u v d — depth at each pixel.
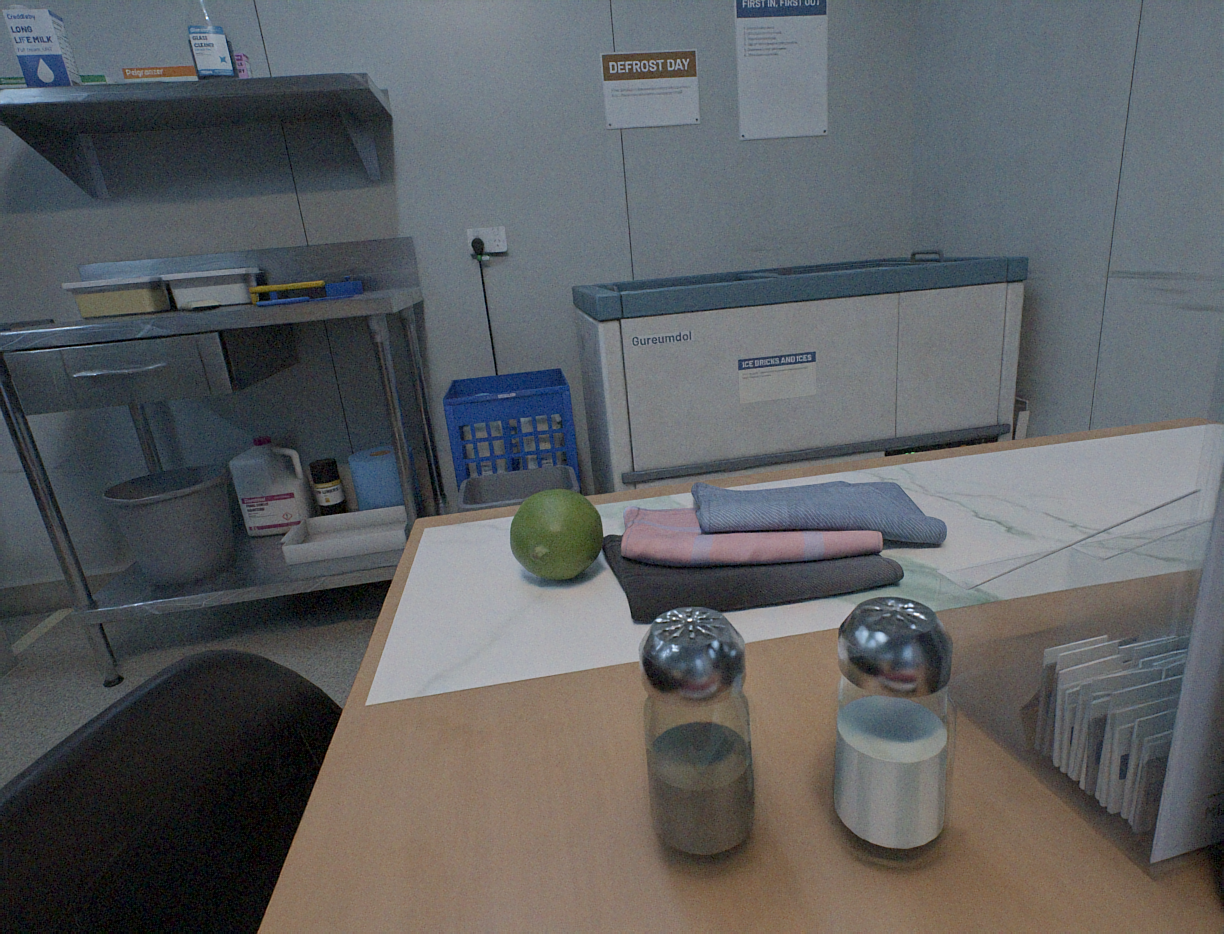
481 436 1.964
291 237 2.077
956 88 2.069
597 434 2.012
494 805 0.289
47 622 2.185
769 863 0.251
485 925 0.237
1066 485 0.577
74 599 1.715
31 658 1.976
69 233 1.974
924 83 2.217
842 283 1.697
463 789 0.299
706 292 1.646
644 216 2.239
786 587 0.420
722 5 2.095
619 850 0.262
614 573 0.488
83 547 2.235
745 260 2.338
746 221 2.300
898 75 2.246
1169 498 0.535
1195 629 0.208
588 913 0.238
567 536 0.452
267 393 2.196
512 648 0.404
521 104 2.080
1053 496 0.557
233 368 1.623
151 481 1.940
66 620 2.191
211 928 0.293
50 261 1.986
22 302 2.004
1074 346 1.765
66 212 1.958
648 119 2.151
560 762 0.310
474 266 2.193
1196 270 1.424
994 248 2.005
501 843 0.270
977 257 1.900
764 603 0.423
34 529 2.192
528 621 0.433
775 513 0.480
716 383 1.721
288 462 2.270
